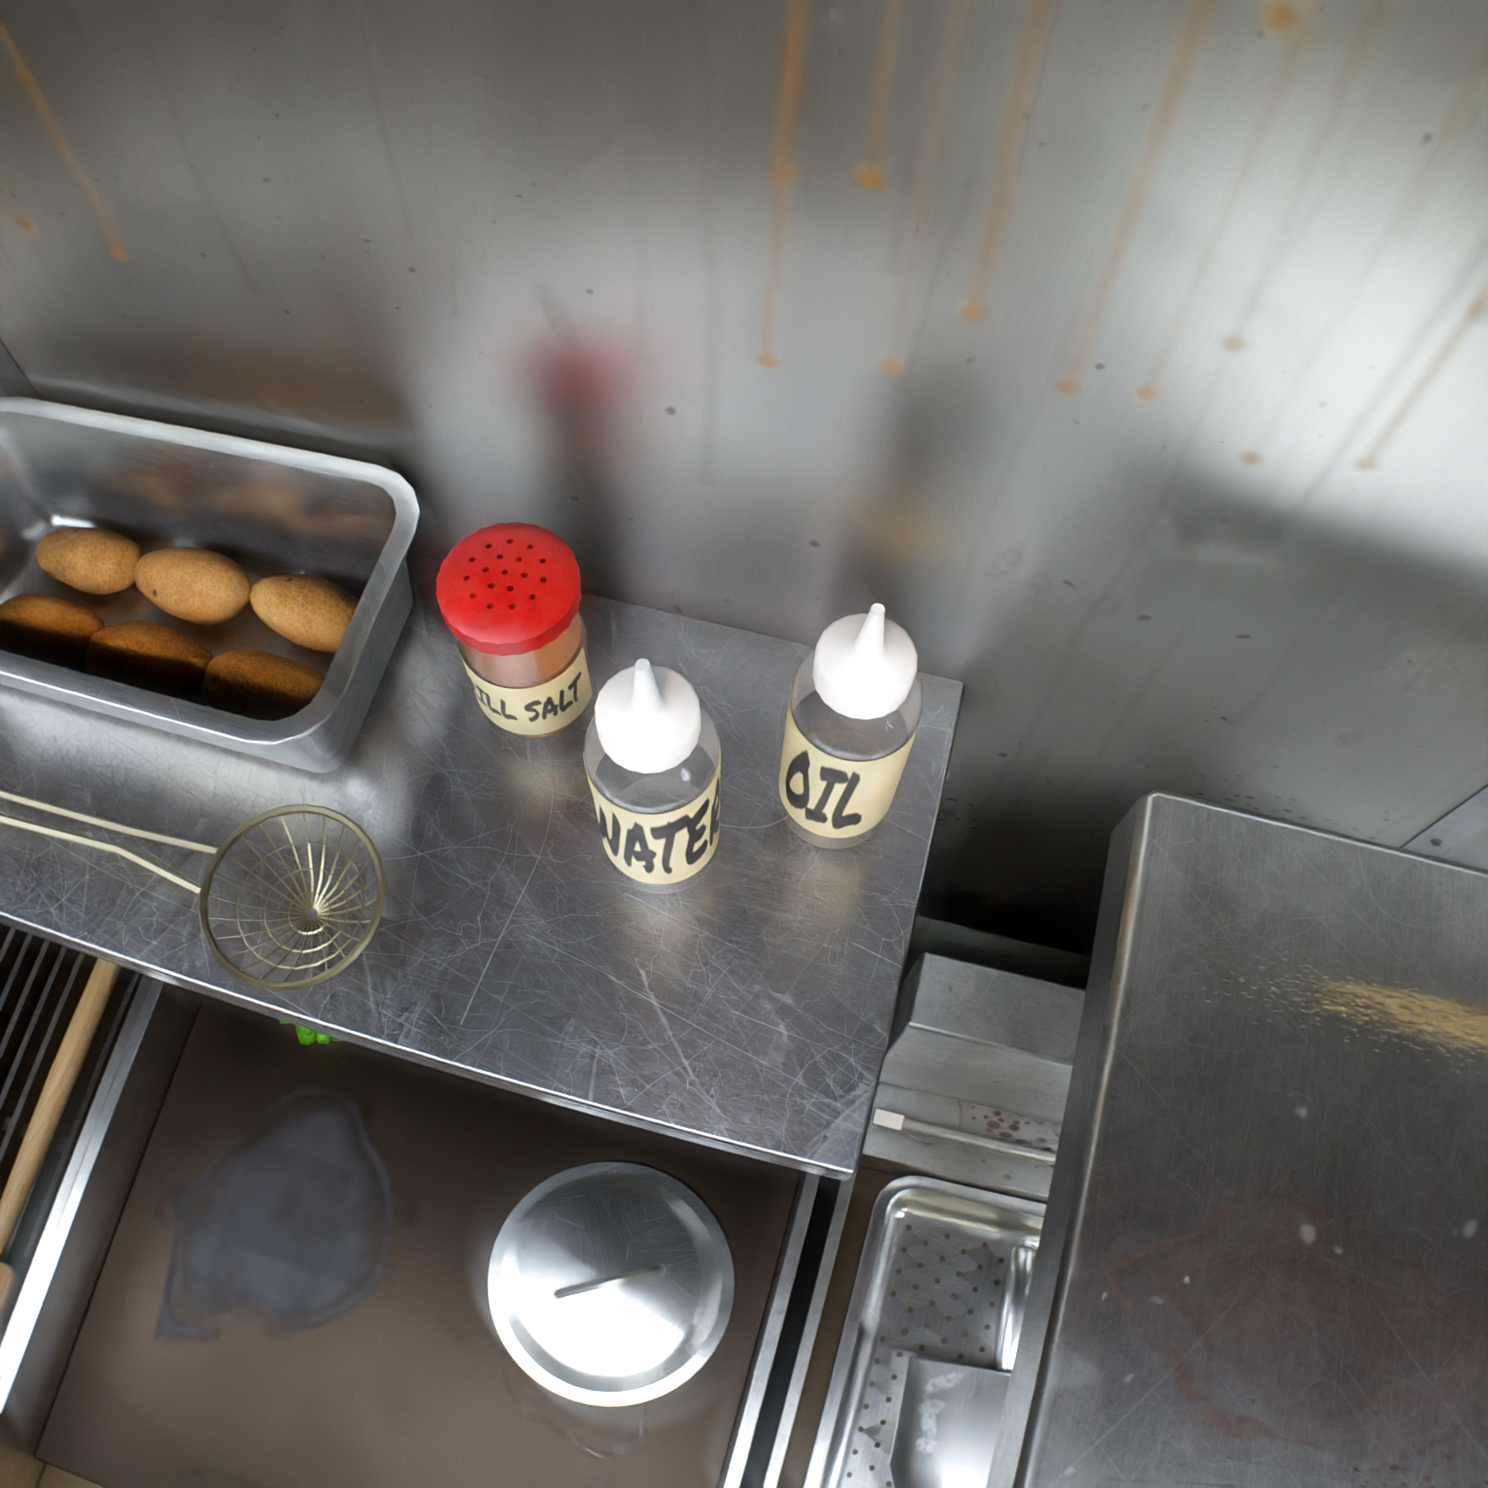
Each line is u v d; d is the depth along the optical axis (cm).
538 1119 106.8
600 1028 64.3
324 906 66.4
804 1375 100.0
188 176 49.8
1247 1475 43.7
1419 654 57.8
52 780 69.7
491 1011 64.5
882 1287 112.1
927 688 72.8
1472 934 53.2
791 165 42.5
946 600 65.6
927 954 90.6
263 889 67.1
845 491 59.4
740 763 70.7
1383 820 74.0
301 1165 104.5
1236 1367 45.5
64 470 72.7
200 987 65.4
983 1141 106.7
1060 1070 89.6
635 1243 100.9
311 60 42.7
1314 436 47.1
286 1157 104.8
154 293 58.0
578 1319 98.1
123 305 59.5
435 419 62.5
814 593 68.5
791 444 57.2
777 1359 121.7
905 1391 105.0
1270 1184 48.6
